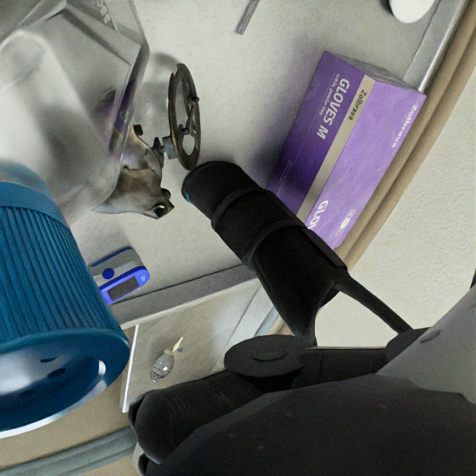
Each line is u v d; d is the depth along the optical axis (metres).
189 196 0.324
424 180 0.506
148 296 0.410
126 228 0.319
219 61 0.251
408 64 0.400
